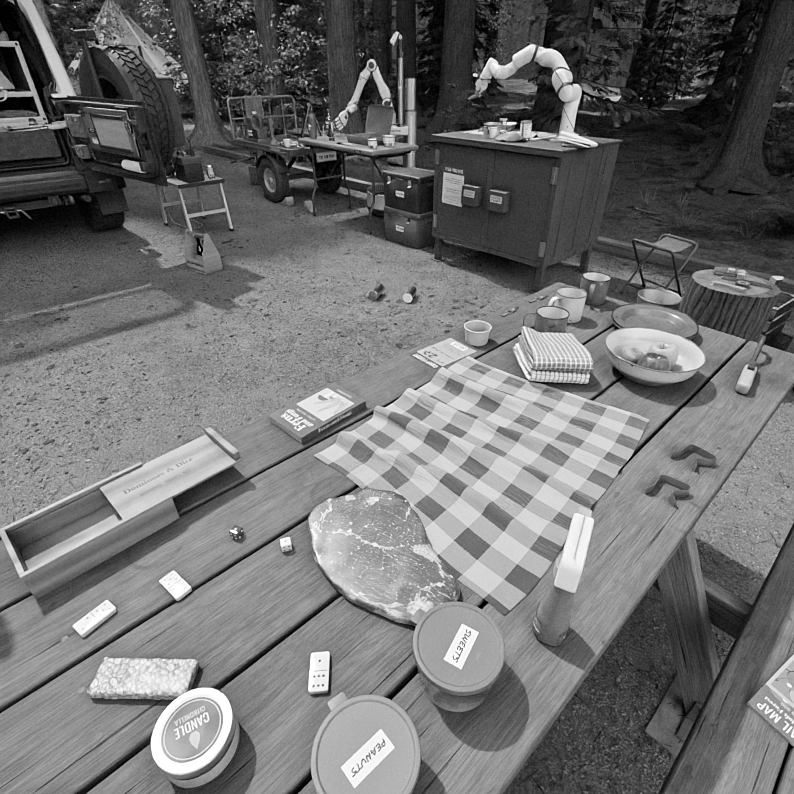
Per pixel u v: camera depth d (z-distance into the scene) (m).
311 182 6.877
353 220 5.210
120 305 3.337
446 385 1.133
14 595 0.682
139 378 2.563
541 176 3.146
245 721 0.553
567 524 0.793
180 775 0.472
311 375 2.598
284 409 1.026
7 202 3.839
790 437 2.190
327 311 3.278
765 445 2.142
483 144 3.319
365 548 0.726
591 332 1.372
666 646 1.395
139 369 2.639
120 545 0.739
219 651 0.619
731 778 0.770
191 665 0.590
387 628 0.646
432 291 3.582
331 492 0.851
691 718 1.224
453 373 1.138
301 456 0.929
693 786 0.761
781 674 0.896
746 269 3.691
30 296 3.455
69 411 2.317
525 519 0.802
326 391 1.084
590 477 0.885
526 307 1.512
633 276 3.508
